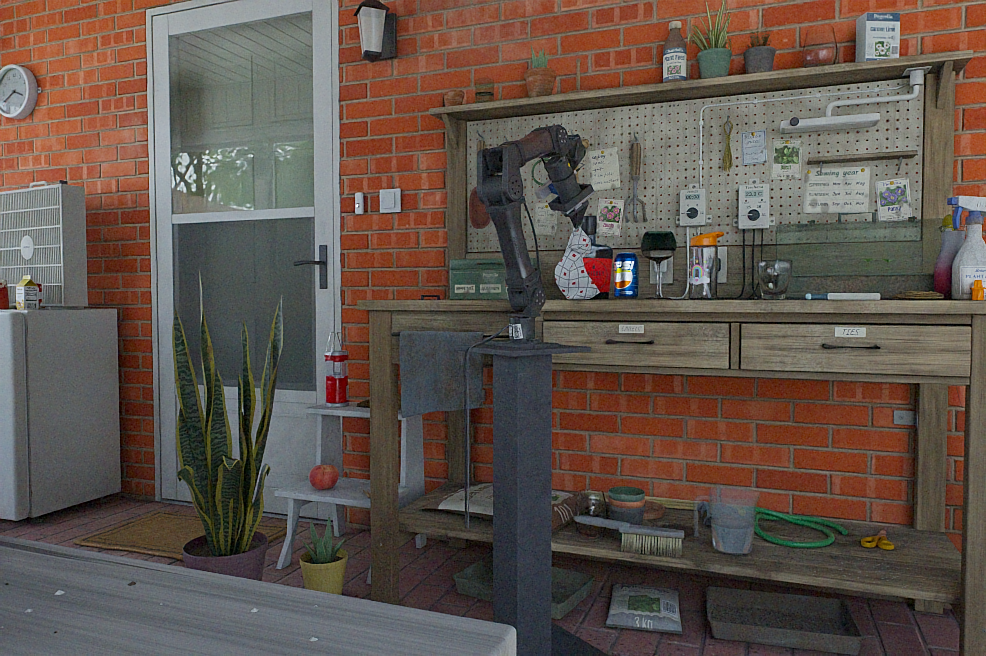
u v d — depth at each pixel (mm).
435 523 2045
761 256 2102
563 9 2356
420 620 193
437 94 2533
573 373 2389
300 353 2807
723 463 2227
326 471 2330
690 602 2061
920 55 1856
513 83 2432
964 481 1518
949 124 1931
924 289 1697
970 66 1950
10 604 204
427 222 2566
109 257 3140
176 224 3008
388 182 2617
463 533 1971
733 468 2214
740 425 2202
